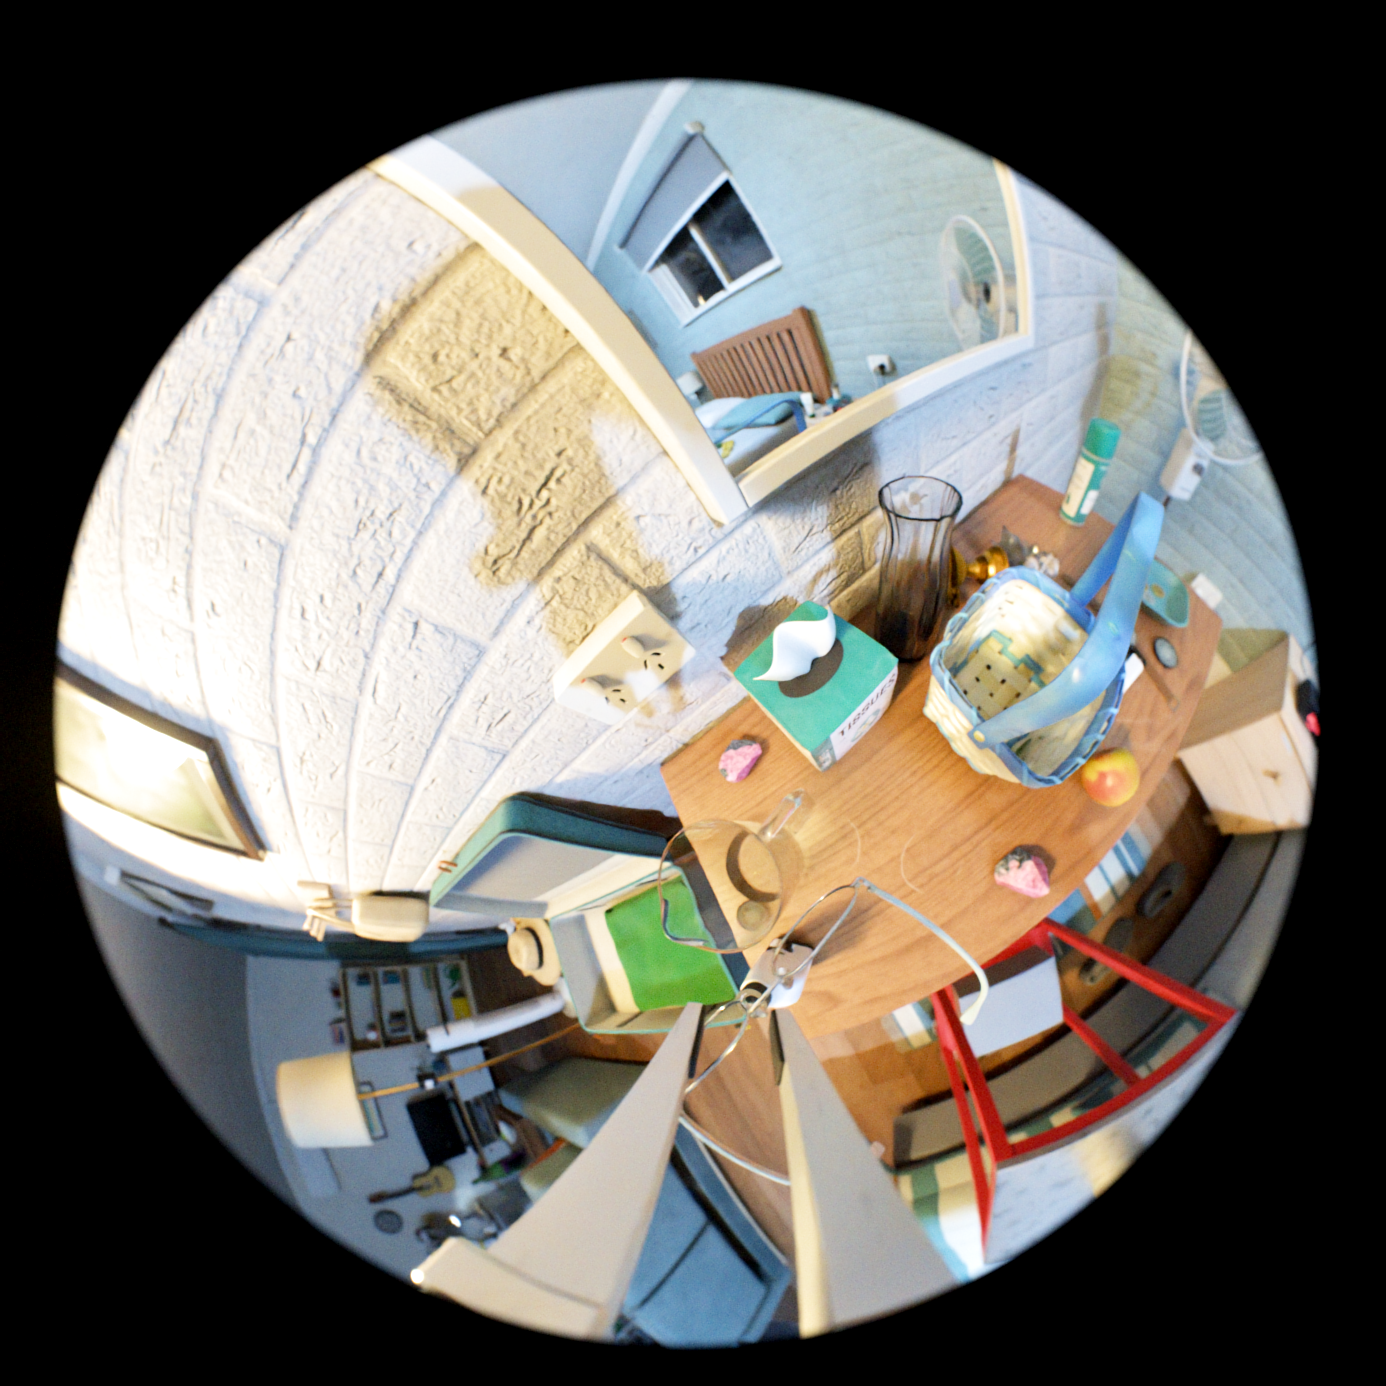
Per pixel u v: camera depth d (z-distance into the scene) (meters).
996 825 0.180
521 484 0.124
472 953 1.995
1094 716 0.094
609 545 0.181
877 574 0.317
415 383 0.053
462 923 0.989
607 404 0.107
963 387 0.116
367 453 0.063
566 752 0.338
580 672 0.216
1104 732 0.082
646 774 0.469
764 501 0.194
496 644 0.199
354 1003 0.889
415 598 0.138
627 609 0.208
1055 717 0.070
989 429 0.159
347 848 0.268
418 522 0.108
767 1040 0.702
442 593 0.147
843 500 0.213
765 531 0.219
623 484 0.151
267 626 0.074
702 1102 0.647
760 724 0.372
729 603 0.268
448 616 0.160
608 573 0.197
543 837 0.332
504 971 1.635
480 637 0.186
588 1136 0.360
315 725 0.140
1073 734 0.109
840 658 0.217
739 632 0.304
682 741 0.436
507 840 0.389
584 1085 0.656
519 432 0.101
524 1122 0.609
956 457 0.191
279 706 0.108
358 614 0.119
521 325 0.055
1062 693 0.062
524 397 0.088
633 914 0.601
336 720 0.152
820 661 0.227
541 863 0.479
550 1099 0.540
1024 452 0.190
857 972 0.203
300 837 0.197
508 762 0.306
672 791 0.412
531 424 0.100
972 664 0.230
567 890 0.658
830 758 0.264
